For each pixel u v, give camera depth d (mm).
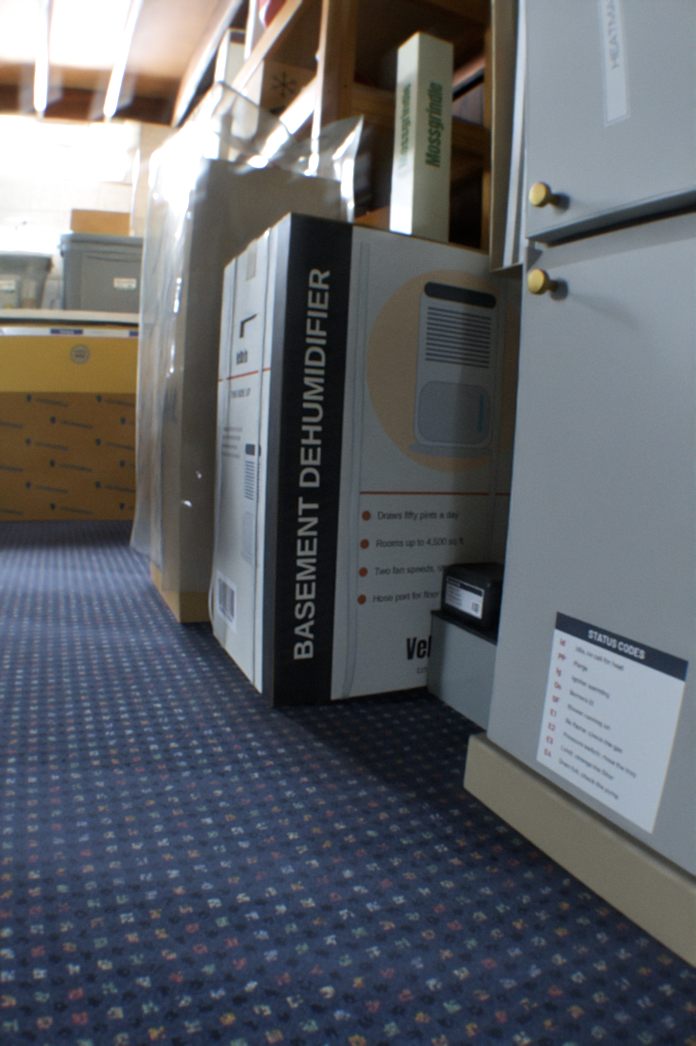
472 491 997
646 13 417
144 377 2519
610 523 519
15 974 378
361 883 536
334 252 836
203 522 1260
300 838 600
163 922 463
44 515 2460
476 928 479
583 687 549
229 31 2276
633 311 482
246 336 981
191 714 863
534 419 600
